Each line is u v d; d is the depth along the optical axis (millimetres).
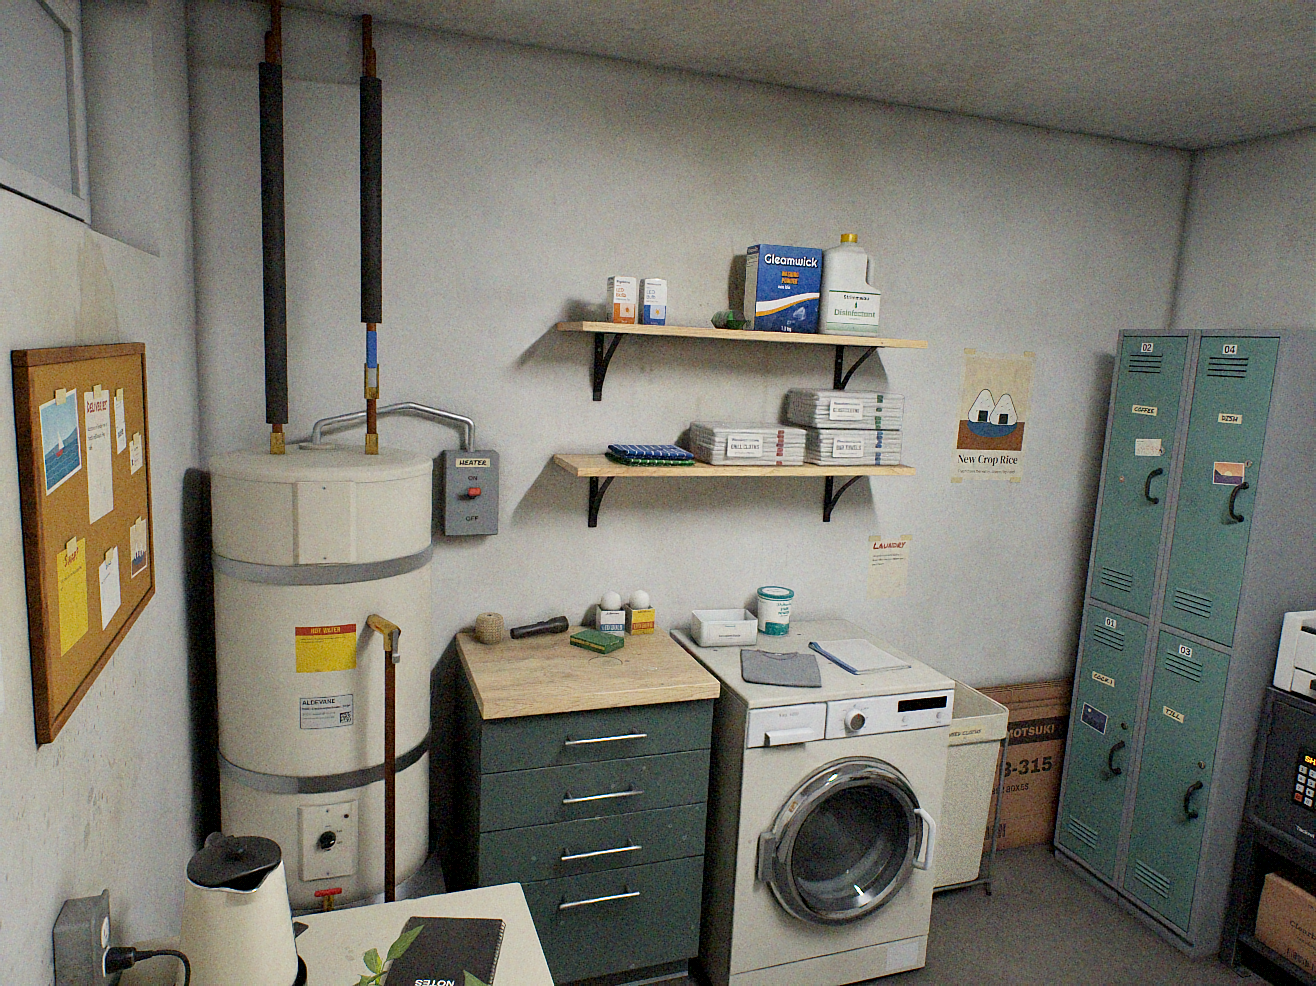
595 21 2090
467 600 2473
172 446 1819
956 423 2916
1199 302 3043
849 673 2366
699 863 2307
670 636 2650
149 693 1578
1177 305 3122
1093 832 2915
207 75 2066
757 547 2748
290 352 2220
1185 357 2589
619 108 2390
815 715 2216
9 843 904
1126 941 2661
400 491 1930
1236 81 2298
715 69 2407
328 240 2207
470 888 2234
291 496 1812
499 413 2417
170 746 1770
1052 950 2604
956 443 2929
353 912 1468
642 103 2408
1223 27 1942
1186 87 2366
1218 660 2499
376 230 1974
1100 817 2891
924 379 2848
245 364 2191
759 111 2521
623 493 2573
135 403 1430
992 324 2900
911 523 2923
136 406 1437
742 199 2547
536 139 2332
